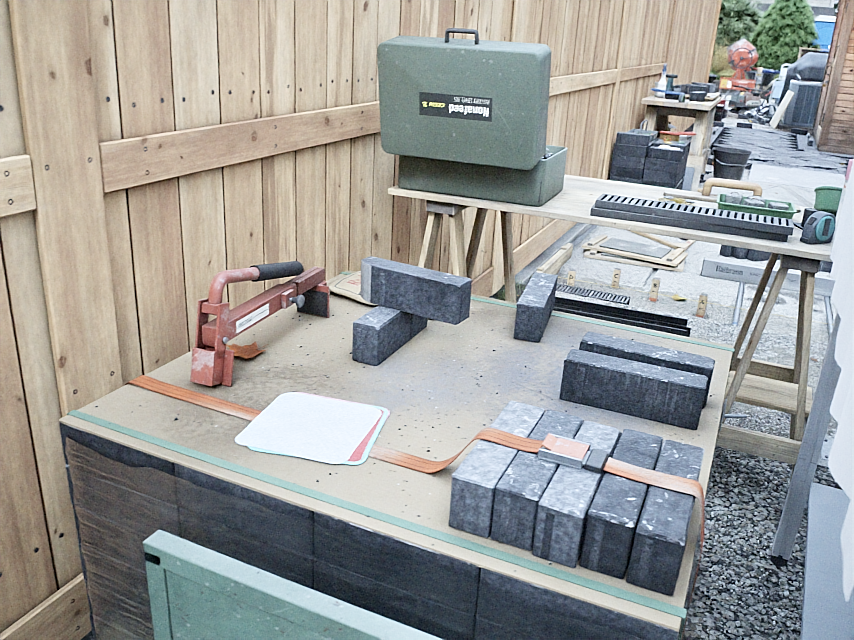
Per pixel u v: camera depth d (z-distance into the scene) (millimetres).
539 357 1532
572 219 2023
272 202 1841
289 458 1136
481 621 960
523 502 938
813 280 1850
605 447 1053
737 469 2307
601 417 1306
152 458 1133
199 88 1527
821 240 1864
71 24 1198
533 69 1819
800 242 1874
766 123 12717
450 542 968
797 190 6874
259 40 1671
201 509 1123
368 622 778
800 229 2008
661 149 5450
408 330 1562
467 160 2004
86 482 1225
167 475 1131
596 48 4628
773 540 1993
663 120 7070
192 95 1513
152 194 1467
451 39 1952
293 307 1728
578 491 949
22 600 1359
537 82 1831
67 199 1263
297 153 1898
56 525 1403
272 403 1289
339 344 1544
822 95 11094
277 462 1124
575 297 3755
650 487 967
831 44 11106
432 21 2450
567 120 4312
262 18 1663
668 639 851
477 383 1402
